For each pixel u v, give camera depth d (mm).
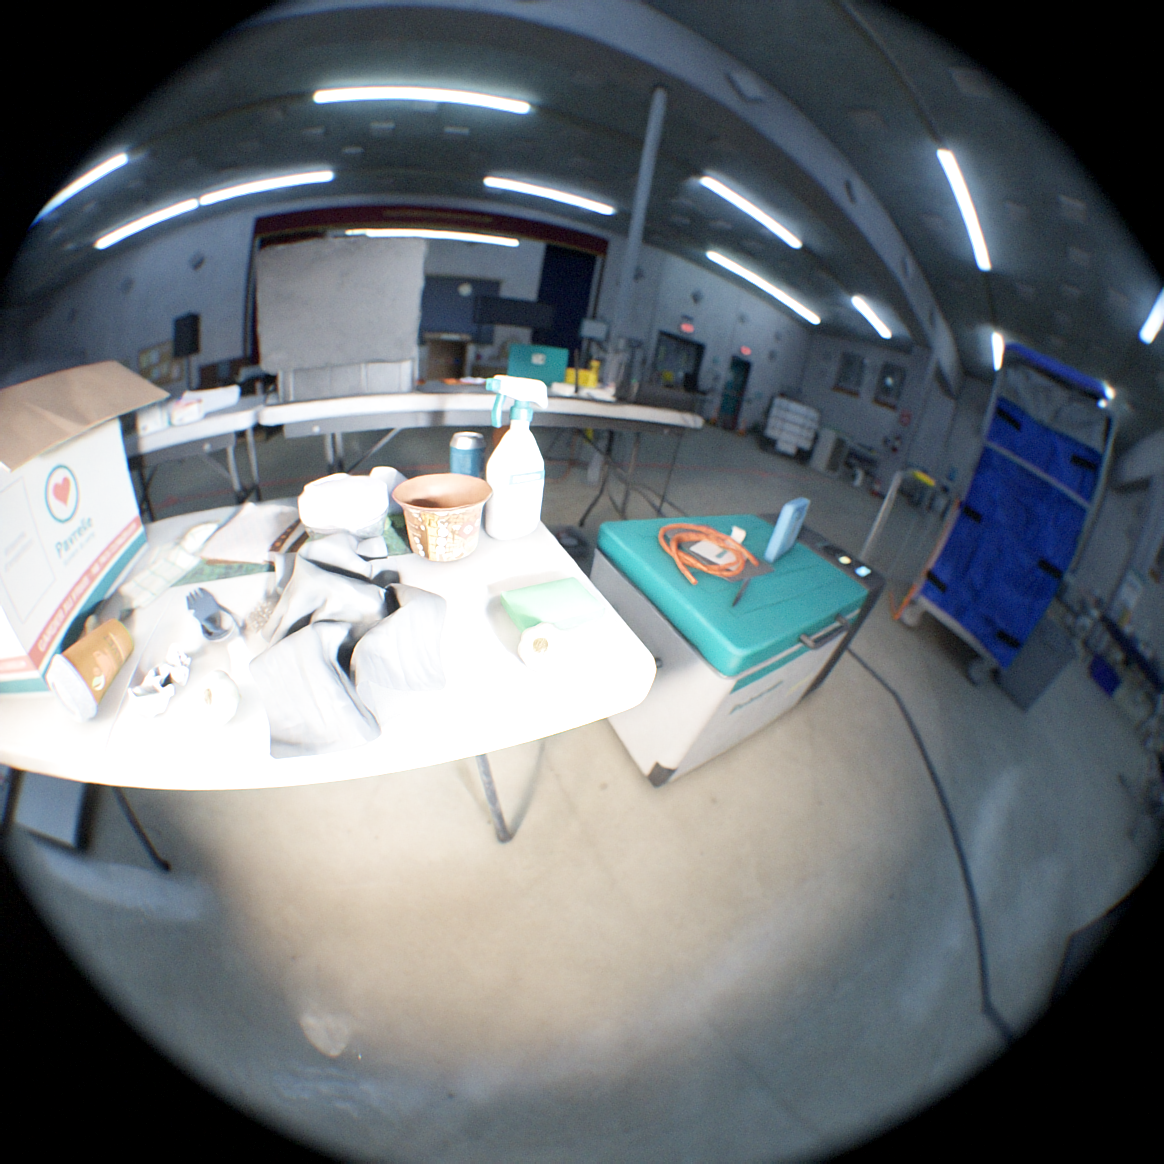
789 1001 286
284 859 432
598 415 1129
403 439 3249
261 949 234
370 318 613
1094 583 2593
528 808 707
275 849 441
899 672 1251
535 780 773
